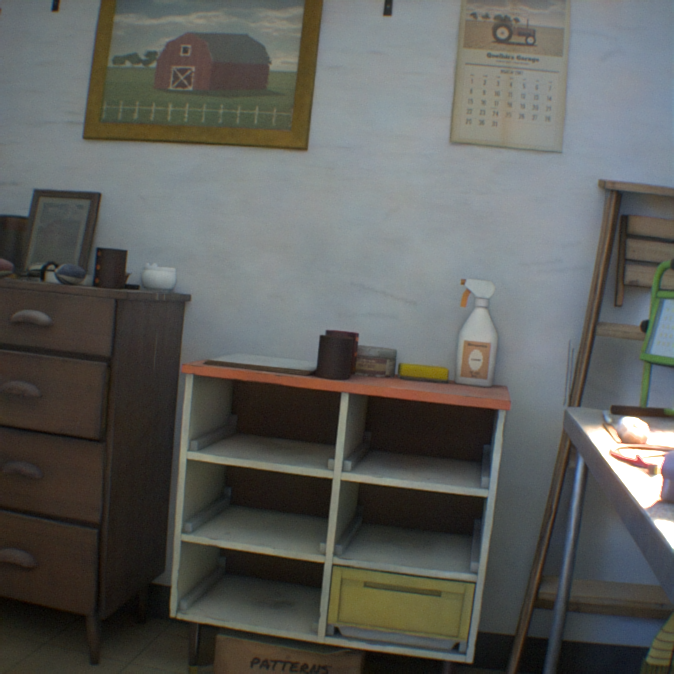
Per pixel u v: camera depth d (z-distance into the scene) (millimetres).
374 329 2306
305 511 2339
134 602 2431
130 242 2401
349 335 2053
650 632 2217
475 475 2075
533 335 2244
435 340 2283
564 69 2201
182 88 2350
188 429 2020
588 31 2194
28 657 2029
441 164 2266
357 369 2161
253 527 2159
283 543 2046
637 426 1236
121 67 2375
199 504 2154
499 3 2221
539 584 2030
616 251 2204
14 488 2003
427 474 2037
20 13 2436
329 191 2312
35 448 1990
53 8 2414
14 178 2451
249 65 2319
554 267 2230
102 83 2381
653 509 830
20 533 1988
